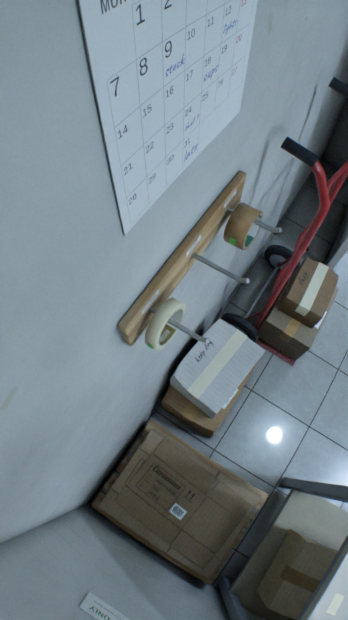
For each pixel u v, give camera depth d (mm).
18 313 348
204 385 1305
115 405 934
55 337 446
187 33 313
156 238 565
